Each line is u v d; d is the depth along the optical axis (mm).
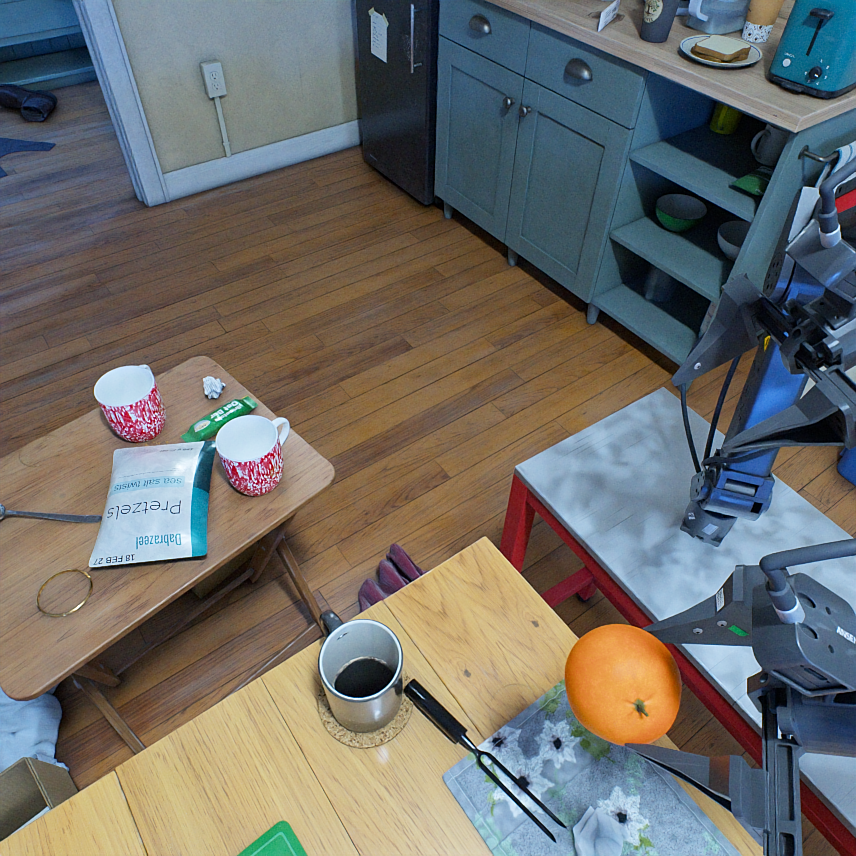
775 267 713
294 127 2900
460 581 789
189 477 929
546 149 2049
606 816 605
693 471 982
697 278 1850
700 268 1882
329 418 1964
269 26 2580
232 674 1454
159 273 2422
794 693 363
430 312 2304
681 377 543
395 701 644
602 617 1561
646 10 1617
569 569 1644
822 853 1252
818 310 477
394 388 2053
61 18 3275
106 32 2262
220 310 2288
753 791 356
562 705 692
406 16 2295
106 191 2798
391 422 1958
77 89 3477
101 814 621
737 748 1373
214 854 601
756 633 327
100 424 1047
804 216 685
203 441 998
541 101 1971
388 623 752
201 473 941
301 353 2150
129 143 2525
